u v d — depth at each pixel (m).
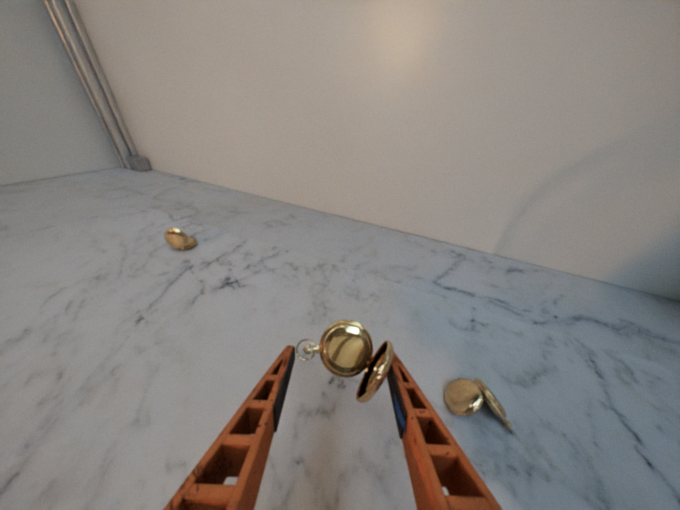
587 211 0.363
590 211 0.362
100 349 0.214
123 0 0.444
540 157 0.348
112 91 0.575
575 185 0.351
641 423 0.209
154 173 0.652
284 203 0.565
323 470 0.160
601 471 0.176
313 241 0.425
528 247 0.423
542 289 0.372
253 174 0.558
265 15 0.375
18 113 0.479
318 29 0.361
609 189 0.340
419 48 0.331
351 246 0.424
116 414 0.174
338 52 0.367
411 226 0.484
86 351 0.212
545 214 0.386
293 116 0.448
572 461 0.179
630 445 0.193
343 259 0.385
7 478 0.142
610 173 0.330
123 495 0.141
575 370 0.248
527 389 0.225
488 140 0.359
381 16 0.327
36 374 0.191
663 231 0.343
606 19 0.262
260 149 0.514
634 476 0.175
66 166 0.566
